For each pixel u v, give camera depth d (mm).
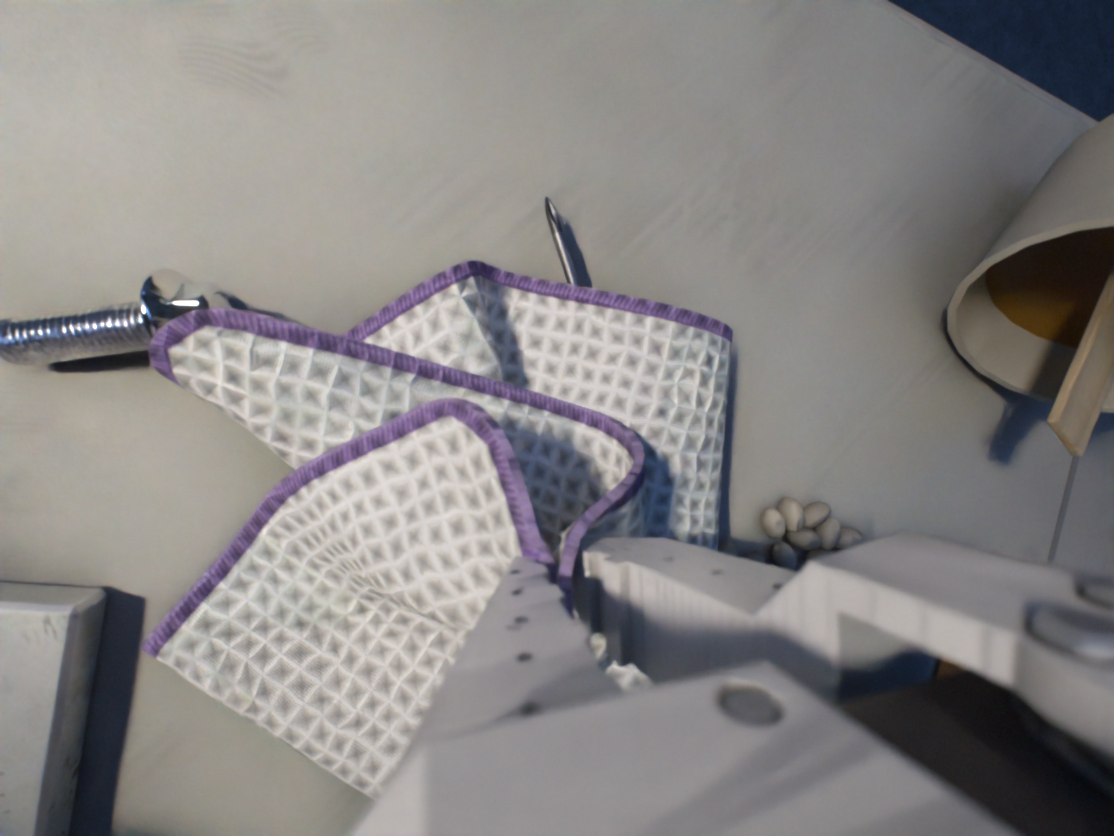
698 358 148
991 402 217
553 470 145
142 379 133
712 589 67
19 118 121
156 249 131
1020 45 1155
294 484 126
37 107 122
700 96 168
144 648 132
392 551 114
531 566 87
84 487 131
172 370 115
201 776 145
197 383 117
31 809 122
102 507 133
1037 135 210
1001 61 1144
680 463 148
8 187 122
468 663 54
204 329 110
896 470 206
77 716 130
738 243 177
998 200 208
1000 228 209
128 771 140
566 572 87
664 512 147
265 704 137
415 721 140
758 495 188
